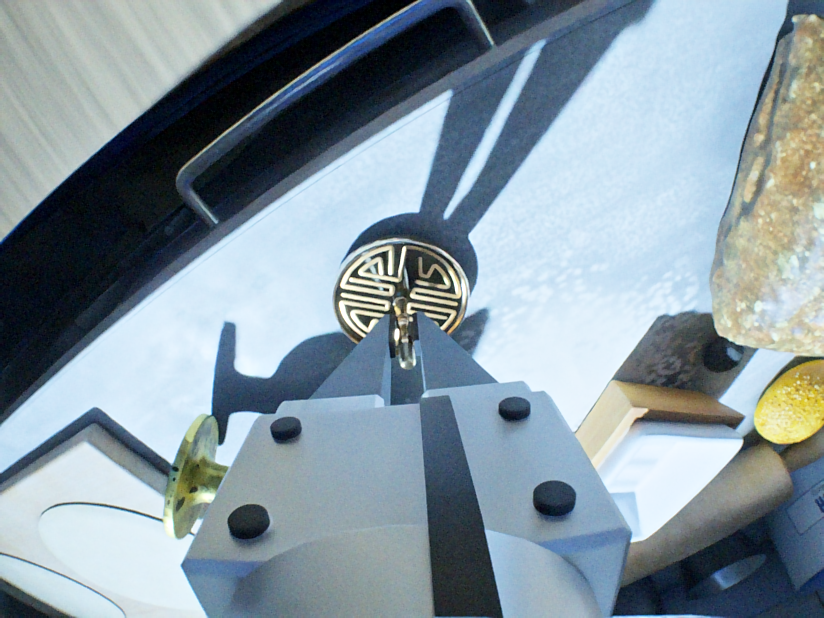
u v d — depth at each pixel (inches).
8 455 10.40
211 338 8.51
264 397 9.48
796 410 9.89
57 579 13.48
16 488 10.20
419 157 6.88
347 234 7.53
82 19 10.11
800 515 12.90
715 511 11.54
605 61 6.13
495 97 6.41
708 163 7.13
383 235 7.59
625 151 6.97
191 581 2.06
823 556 11.33
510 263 8.06
